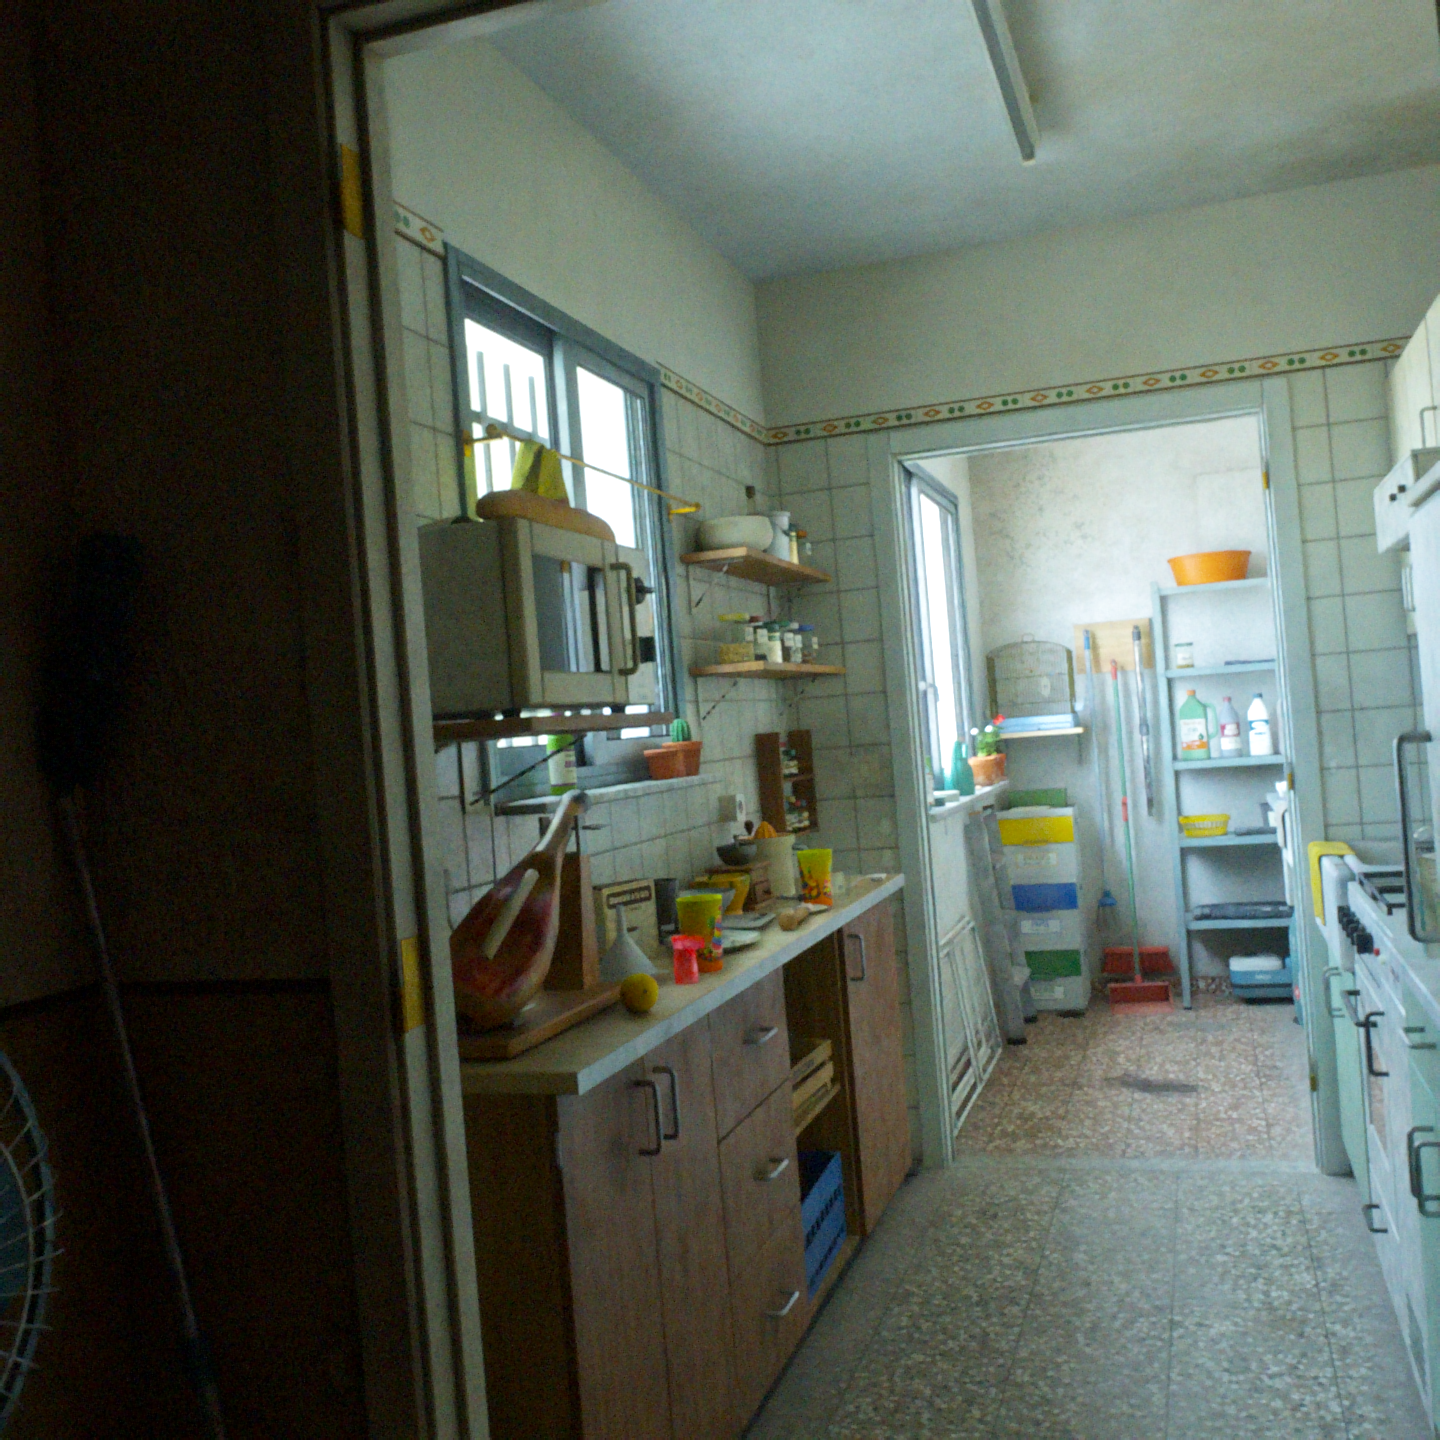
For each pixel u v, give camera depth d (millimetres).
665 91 2885
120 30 1496
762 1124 2600
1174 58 2906
